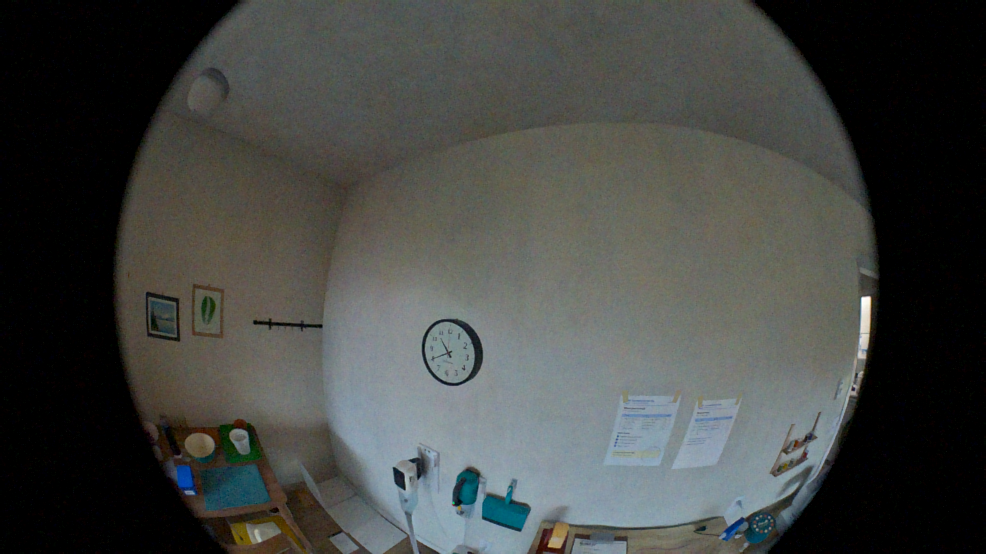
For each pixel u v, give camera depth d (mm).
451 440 783
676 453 435
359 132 836
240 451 360
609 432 561
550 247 738
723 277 473
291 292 1101
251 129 501
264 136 611
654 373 540
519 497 623
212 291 536
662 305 562
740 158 427
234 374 626
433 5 255
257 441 541
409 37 367
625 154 658
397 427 913
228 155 477
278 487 360
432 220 976
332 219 1365
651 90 456
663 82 396
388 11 241
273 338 954
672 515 335
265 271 910
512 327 754
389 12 246
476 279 836
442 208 962
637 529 379
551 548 372
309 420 1100
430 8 265
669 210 578
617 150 673
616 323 618
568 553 340
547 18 299
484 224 857
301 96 477
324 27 204
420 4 242
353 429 1078
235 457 302
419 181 1066
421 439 845
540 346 705
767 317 361
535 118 768
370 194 1268
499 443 703
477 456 727
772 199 354
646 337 571
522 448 666
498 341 767
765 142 313
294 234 1091
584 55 412
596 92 559
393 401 940
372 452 985
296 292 1138
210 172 390
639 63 366
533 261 756
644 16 182
